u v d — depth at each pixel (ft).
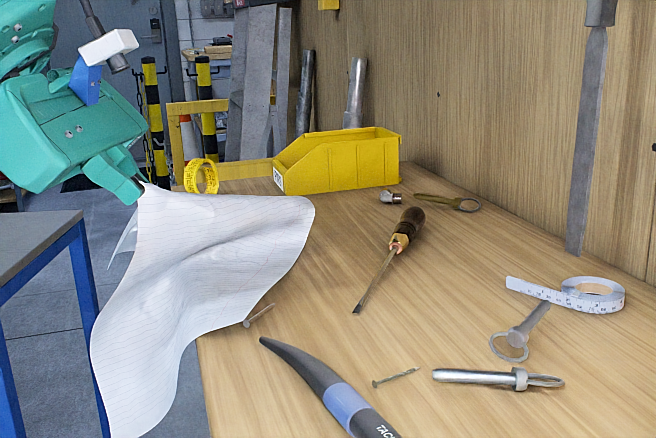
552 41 2.373
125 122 1.932
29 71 1.795
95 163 1.719
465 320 1.846
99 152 1.695
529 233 2.521
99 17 16.535
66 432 6.054
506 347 1.690
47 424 6.190
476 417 1.408
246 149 6.234
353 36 4.624
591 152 1.950
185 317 2.029
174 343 2.167
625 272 2.122
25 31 1.592
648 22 1.911
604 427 1.354
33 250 3.322
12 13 1.489
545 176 2.523
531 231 2.542
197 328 1.869
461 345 1.711
